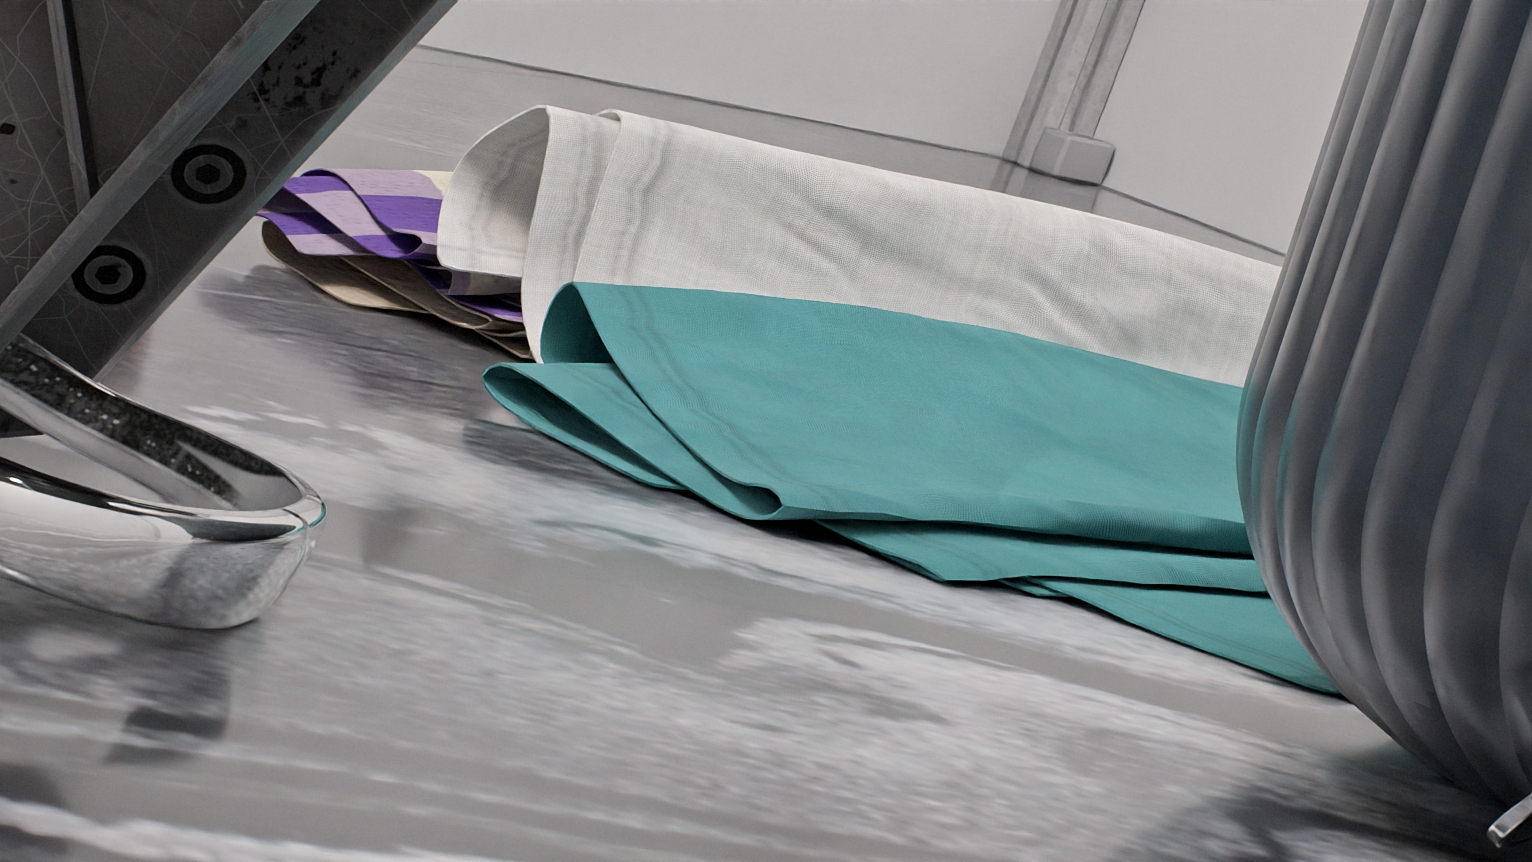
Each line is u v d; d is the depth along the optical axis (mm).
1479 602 423
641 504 557
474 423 593
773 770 418
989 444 615
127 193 385
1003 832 413
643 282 658
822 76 1365
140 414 463
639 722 426
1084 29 1369
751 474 571
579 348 639
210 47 387
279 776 371
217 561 410
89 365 465
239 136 460
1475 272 427
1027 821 420
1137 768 458
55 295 465
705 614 491
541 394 613
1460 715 434
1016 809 424
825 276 674
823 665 477
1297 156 1261
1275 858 428
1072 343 691
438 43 1317
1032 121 1387
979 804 423
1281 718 506
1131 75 1370
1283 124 1273
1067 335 691
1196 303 704
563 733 413
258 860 341
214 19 387
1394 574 435
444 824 367
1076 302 693
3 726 365
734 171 667
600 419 589
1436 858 445
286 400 576
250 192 461
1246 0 1313
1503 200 425
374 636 438
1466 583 423
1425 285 436
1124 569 567
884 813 410
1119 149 1365
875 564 551
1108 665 516
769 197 670
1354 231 454
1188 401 664
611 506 550
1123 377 660
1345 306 452
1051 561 560
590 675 443
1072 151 1359
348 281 704
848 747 436
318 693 406
